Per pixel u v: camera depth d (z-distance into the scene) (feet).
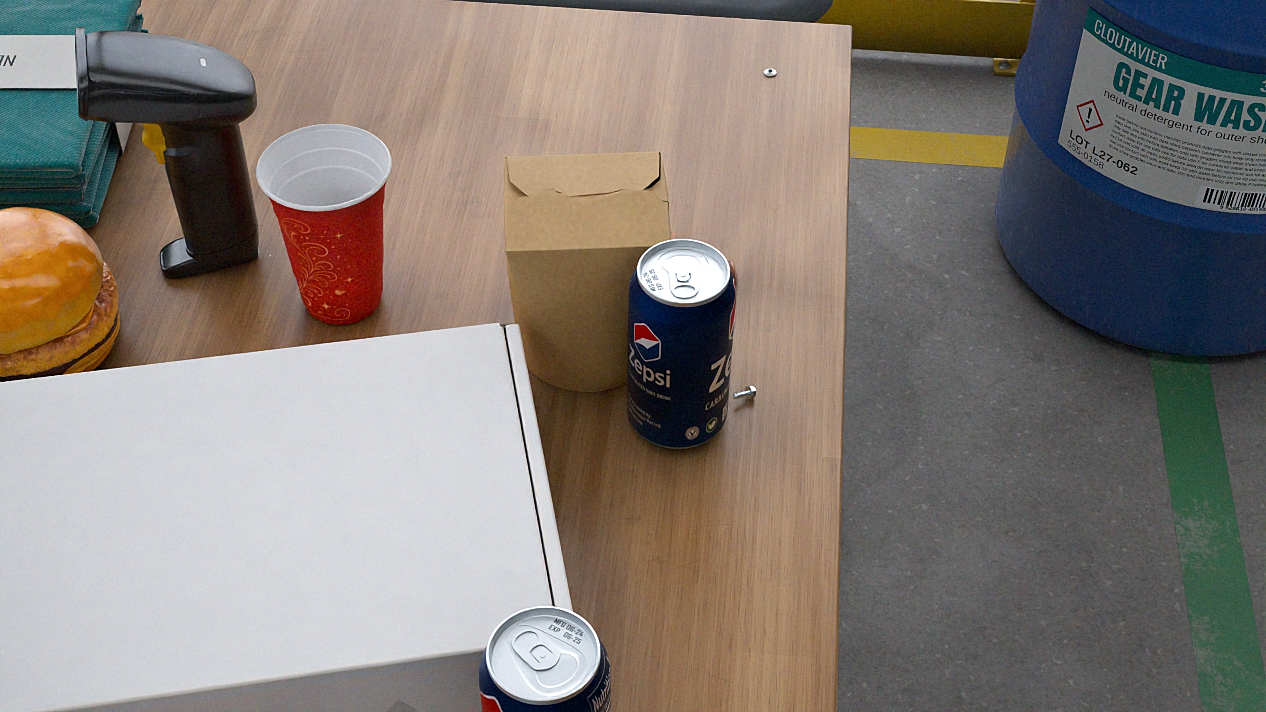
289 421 3.137
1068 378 7.412
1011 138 7.679
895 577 6.667
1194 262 7.060
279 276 3.696
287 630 2.817
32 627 2.819
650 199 3.274
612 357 3.402
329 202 3.582
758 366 3.517
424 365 3.238
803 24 4.353
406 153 3.988
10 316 3.285
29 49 3.916
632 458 3.343
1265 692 6.310
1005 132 8.589
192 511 2.990
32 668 2.764
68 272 3.337
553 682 2.522
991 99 8.775
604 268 3.230
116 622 2.827
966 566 6.706
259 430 3.122
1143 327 7.375
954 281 7.832
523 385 3.203
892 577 6.667
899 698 6.286
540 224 3.238
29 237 3.363
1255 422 7.241
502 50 4.269
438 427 3.129
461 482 3.039
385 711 2.868
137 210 3.843
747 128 4.059
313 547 2.937
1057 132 7.139
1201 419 7.249
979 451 7.120
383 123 4.065
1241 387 7.381
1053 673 6.365
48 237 3.367
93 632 2.813
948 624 6.515
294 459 3.074
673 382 3.198
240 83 3.398
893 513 6.888
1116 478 7.022
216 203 3.559
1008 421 7.237
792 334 3.582
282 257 3.738
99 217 3.826
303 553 2.928
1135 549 6.769
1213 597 6.607
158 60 3.331
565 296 3.269
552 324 3.328
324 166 3.526
